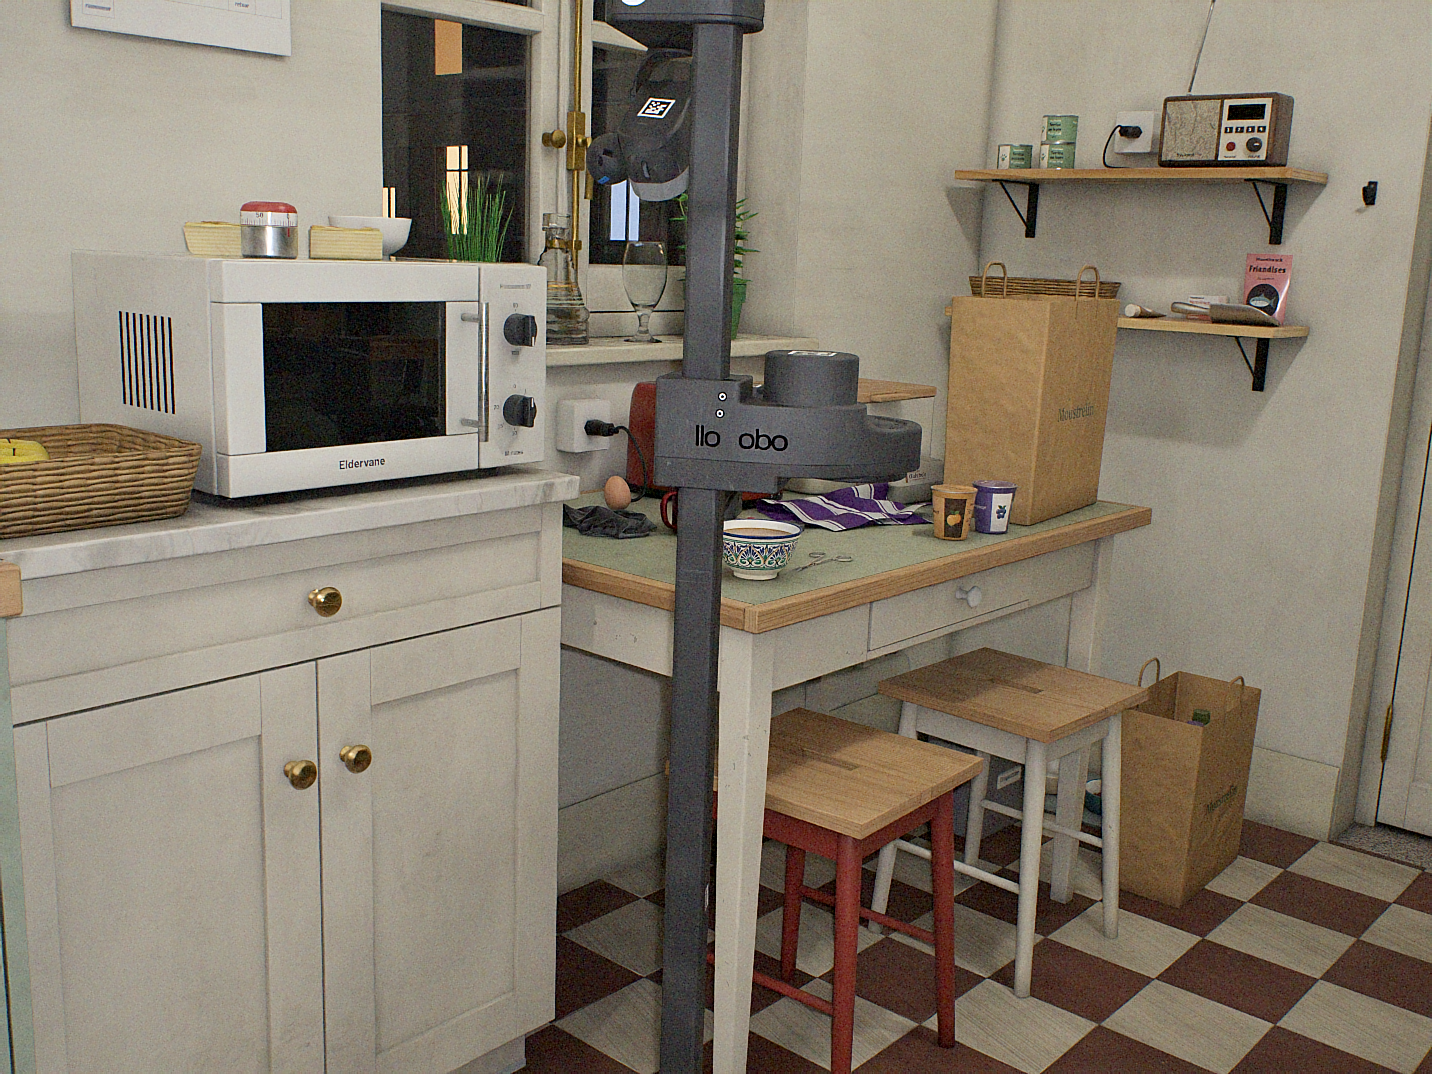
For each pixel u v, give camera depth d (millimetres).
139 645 1438
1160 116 2997
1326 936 2543
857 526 2238
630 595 1838
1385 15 2698
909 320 3167
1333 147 2791
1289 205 2861
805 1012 2226
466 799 1808
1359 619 2876
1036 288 3056
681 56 1355
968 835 2677
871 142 2953
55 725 1378
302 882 1628
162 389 1573
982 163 3286
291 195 1972
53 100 1712
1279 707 3009
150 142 1810
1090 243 3155
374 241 1666
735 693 1798
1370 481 2827
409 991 1789
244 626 1526
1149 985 2349
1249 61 2876
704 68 1193
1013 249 3282
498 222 2261
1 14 1653
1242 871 2802
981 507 2209
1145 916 2595
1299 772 2984
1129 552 3190
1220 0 2898
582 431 2405
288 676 1568
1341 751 2934
